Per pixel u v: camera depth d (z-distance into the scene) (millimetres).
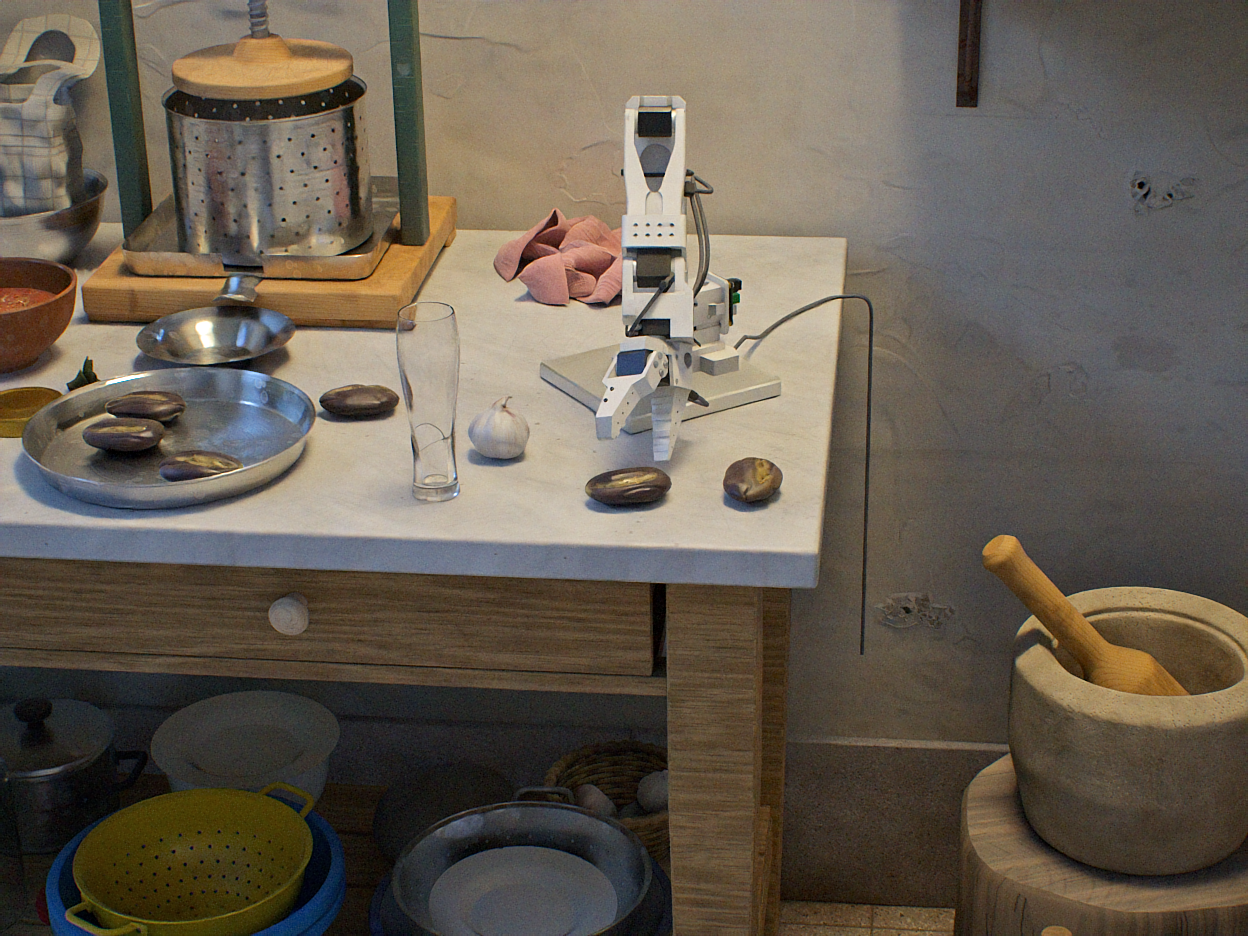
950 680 2722
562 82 2476
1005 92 2423
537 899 2370
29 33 2515
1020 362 2547
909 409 2585
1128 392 2546
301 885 2338
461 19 2460
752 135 2475
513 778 2831
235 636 1974
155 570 1956
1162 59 2389
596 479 1892
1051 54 2401
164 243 2376
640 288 2032
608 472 1900
